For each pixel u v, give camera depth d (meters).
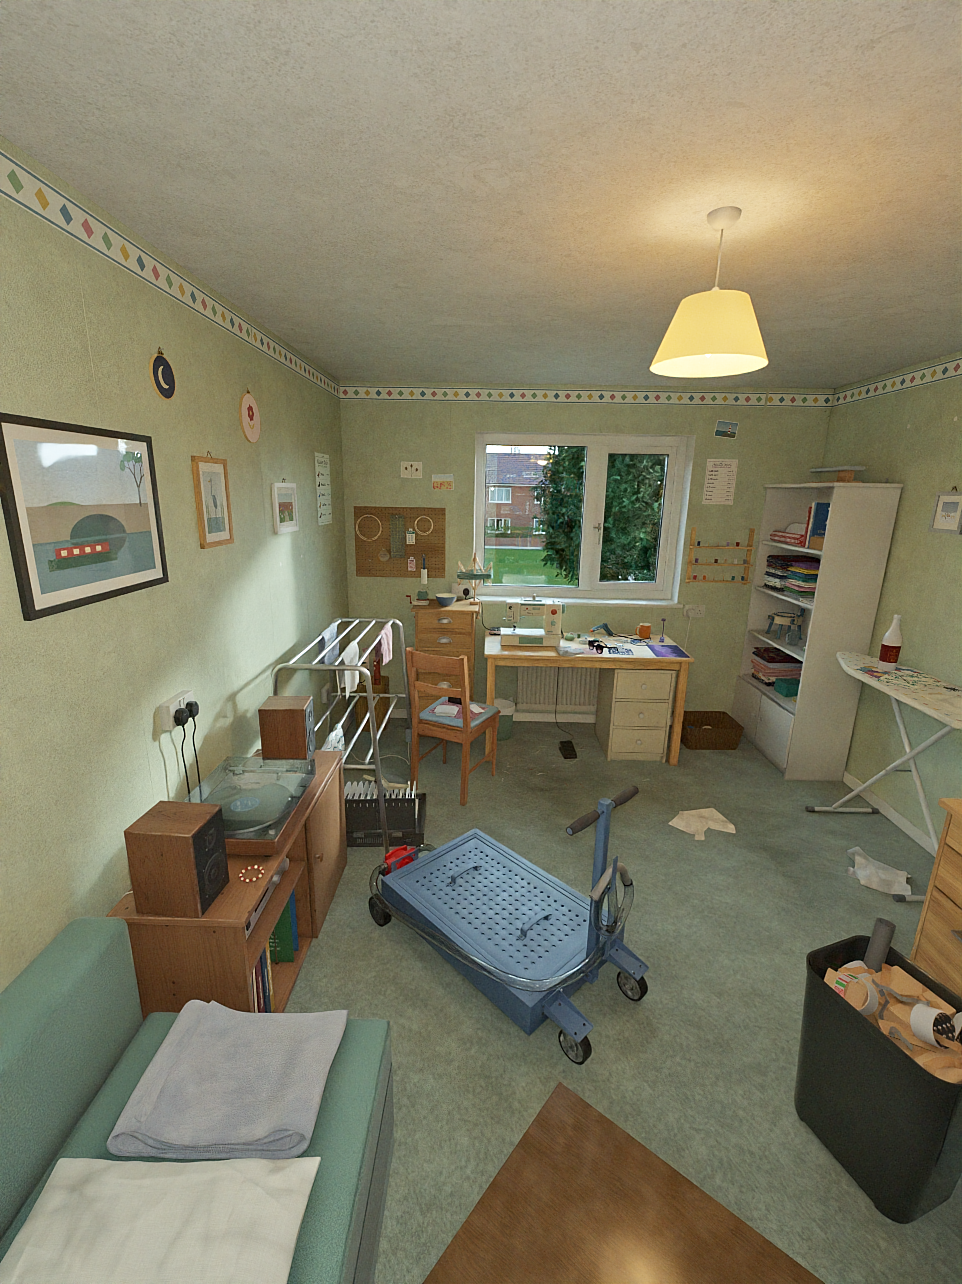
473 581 4.145
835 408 3.732
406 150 1.206
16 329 1.228
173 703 1.814
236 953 1.518
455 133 1.145
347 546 4.076
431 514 3.987
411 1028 1.864
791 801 3.296
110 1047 1.299
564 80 0.992
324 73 0.986
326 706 3.673
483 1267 0.961
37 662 1.306
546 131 1.133
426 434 3.872
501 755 3.799
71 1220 0.941
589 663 3.549
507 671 4.291
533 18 0.864
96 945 1.269
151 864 1.450
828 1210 1.410
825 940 2.267
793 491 3.851
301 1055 1.250
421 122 1.113
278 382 2.727
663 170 1.262
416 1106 1.629
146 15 0.872
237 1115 1.157
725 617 4.150
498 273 1.877
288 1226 0.966
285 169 1.287
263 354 2.542
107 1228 0.935
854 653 3.157
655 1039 1.842
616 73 0.973
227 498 2.196
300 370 3.031
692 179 1.296
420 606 3.847
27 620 1.263
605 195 1.372
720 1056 1.791
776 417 3.798
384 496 3.982
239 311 2.294
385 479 3.953
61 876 1.396
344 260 1.794
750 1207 1.413
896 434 3.163
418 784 3.405
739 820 3.093
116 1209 0.964
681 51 0.922
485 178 1.308
